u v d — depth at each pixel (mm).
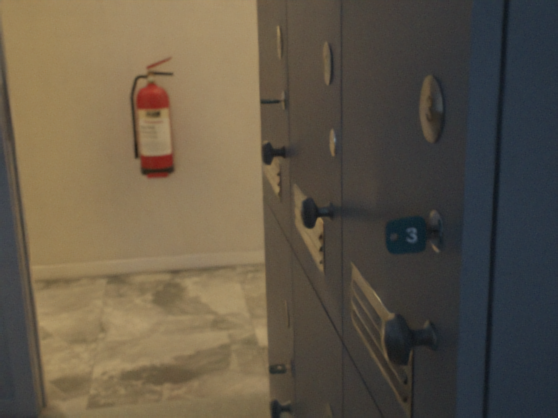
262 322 3091
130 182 3552
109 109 3450
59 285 3541
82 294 3429
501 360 472
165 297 3368
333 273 810
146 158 3376
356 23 650
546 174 444
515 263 456
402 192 555
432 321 510
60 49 3352
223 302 3297
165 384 2633
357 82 660
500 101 433
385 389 638
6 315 2354
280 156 1083
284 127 1067
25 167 3464
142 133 3352
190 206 3624
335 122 753
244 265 3723
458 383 474
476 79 424
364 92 639
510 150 436
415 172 523
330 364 859
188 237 3663
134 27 3372
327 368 878
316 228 874
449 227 468
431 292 508
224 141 3565
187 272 3654
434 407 519
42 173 3482
